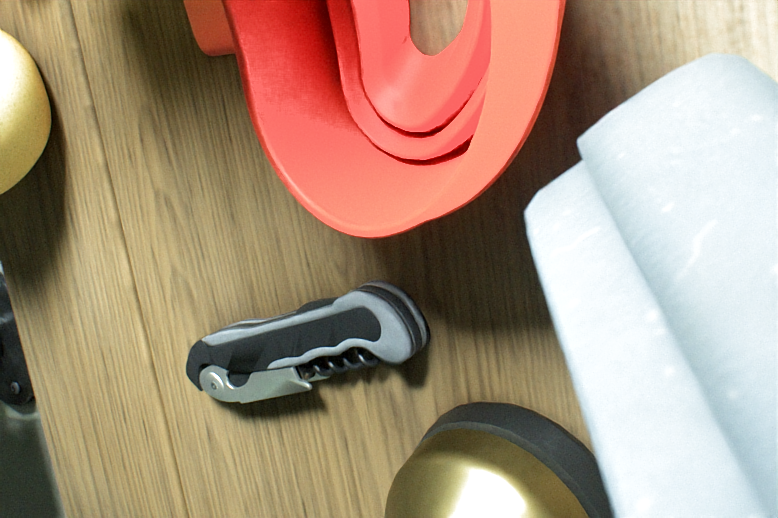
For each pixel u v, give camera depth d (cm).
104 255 44.6
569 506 28.7
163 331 43.2
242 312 39.4
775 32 23.6
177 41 37.5
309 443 38.9
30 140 42.0
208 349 39.2
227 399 39.4
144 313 43.8
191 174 39.1
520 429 30.3
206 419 43.0
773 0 23.4
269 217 36.8
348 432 37.3
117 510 50.2
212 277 40.0
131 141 41.0
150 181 40.9
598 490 29.3
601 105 27.0
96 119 42.6
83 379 48.8
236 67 35.8
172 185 40.0
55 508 64.2
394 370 34.8
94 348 47.3
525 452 29.6
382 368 35.2
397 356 32.6
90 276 45.8
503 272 30.6
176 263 41.3
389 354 32.8
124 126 41.0
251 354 37.5
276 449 40.4
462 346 32.5
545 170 28.7
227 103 36.6
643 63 25.9
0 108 40.3
